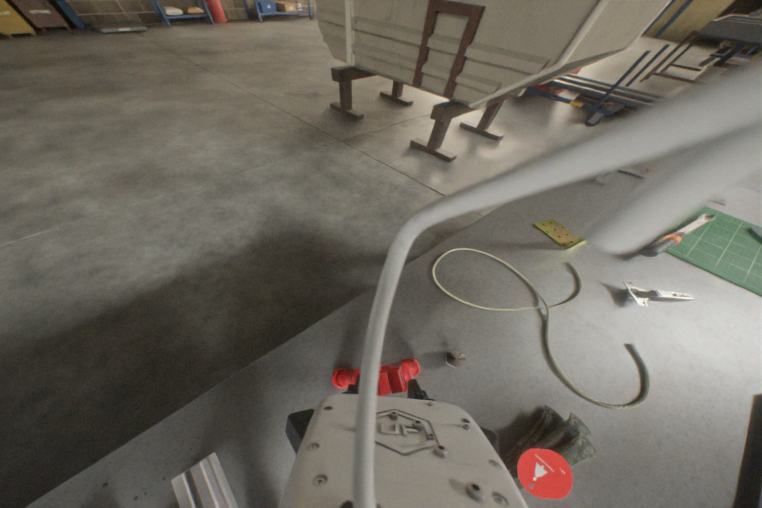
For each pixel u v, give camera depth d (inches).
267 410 11.67
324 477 3.51
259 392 12.12
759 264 18.92
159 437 10.86
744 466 11.15
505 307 15.70
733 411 12.53
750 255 19.49
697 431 11.92
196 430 11.08
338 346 13.70
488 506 3.16
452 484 3.45
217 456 10.55
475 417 11.87
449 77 63.50
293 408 11.77
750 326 15.63
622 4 44.03
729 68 184.19
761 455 11.22
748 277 18.05
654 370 13.64
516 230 20.24
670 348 14.48
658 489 10.52
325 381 12.56
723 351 14.51
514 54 51.91
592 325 15.19
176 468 10.26
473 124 101.53
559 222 21.11
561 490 9.26
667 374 13.54
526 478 9.26
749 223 22.02
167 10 188.55
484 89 59.85
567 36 45.37
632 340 14.69
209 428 11.14
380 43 71.58
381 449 4.09
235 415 11.49
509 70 54.89
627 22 51.44
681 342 14.75
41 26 159.54
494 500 3.27
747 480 10.84
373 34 71.16
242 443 10.86
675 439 11.67
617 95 99.96
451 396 12.39
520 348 14.08
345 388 12.40
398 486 3.33
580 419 11.20
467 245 18.94
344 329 14.32
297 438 5.40
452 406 5.99
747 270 18.47
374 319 2.88
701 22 243.72
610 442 11.48
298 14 247.86
